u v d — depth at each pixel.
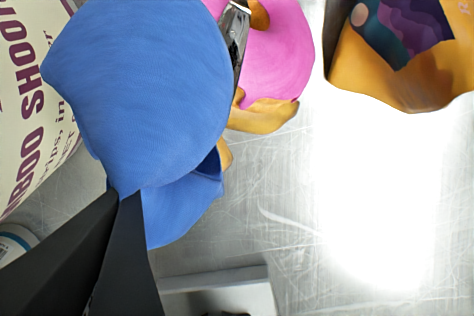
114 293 0.067
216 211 0.286
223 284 0.271
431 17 0.190
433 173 0.248
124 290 0.068
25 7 0.232
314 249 0.269
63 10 0.278
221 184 0.151
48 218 0.323
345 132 0.260
